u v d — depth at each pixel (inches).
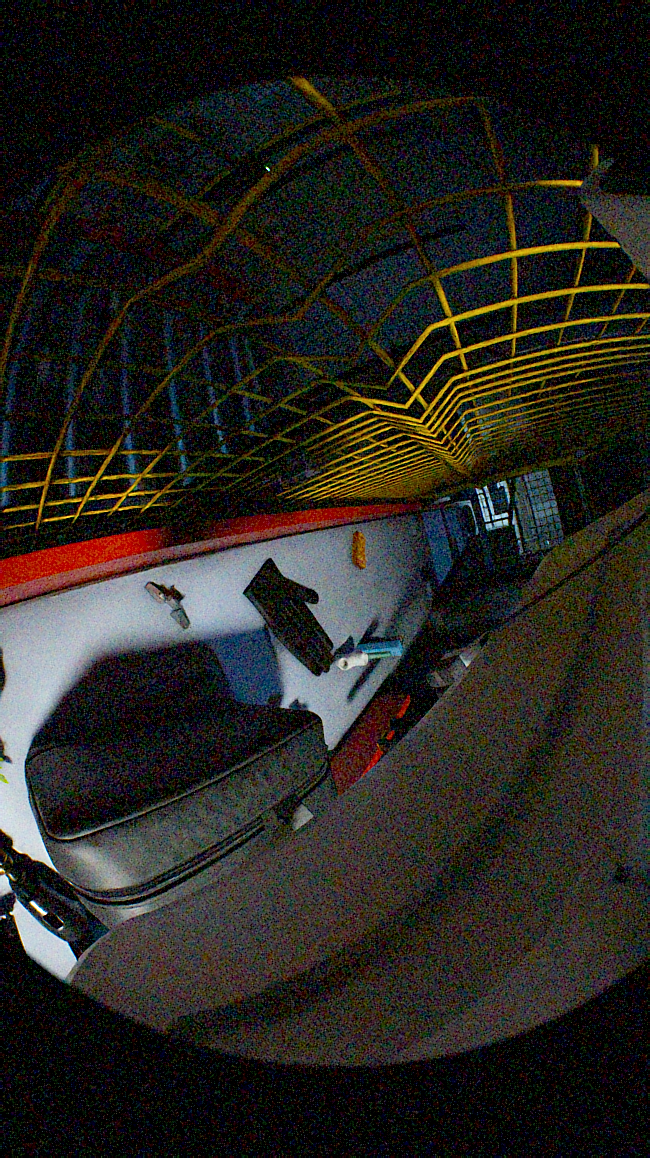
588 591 2.18
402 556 43.76
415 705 37.29
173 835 4.45
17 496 11.10
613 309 4.21
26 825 4.00
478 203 59.18
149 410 48.50
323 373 7.57
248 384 33.01
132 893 2.83
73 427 14.69
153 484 20.91
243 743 8.04
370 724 24.12
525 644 2.36
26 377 10.41
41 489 29.64
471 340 8.84
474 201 59.38
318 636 22.62
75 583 9.41
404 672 36.03
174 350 23.24
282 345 97.70
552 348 7.23
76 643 9.01
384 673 31.53
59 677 7.97
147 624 12.19
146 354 47.25
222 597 16.42
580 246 2.21
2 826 2.98
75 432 14.85
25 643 7.00
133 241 14.58
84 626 9.49
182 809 5.02
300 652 20.35
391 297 127.47
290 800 3.15
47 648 7.82
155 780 5.46
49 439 30.38
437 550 65.20
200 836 4.94
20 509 6.75
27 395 10.93
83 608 9.61
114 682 10.07
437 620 51.41
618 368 116.37
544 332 7.37
